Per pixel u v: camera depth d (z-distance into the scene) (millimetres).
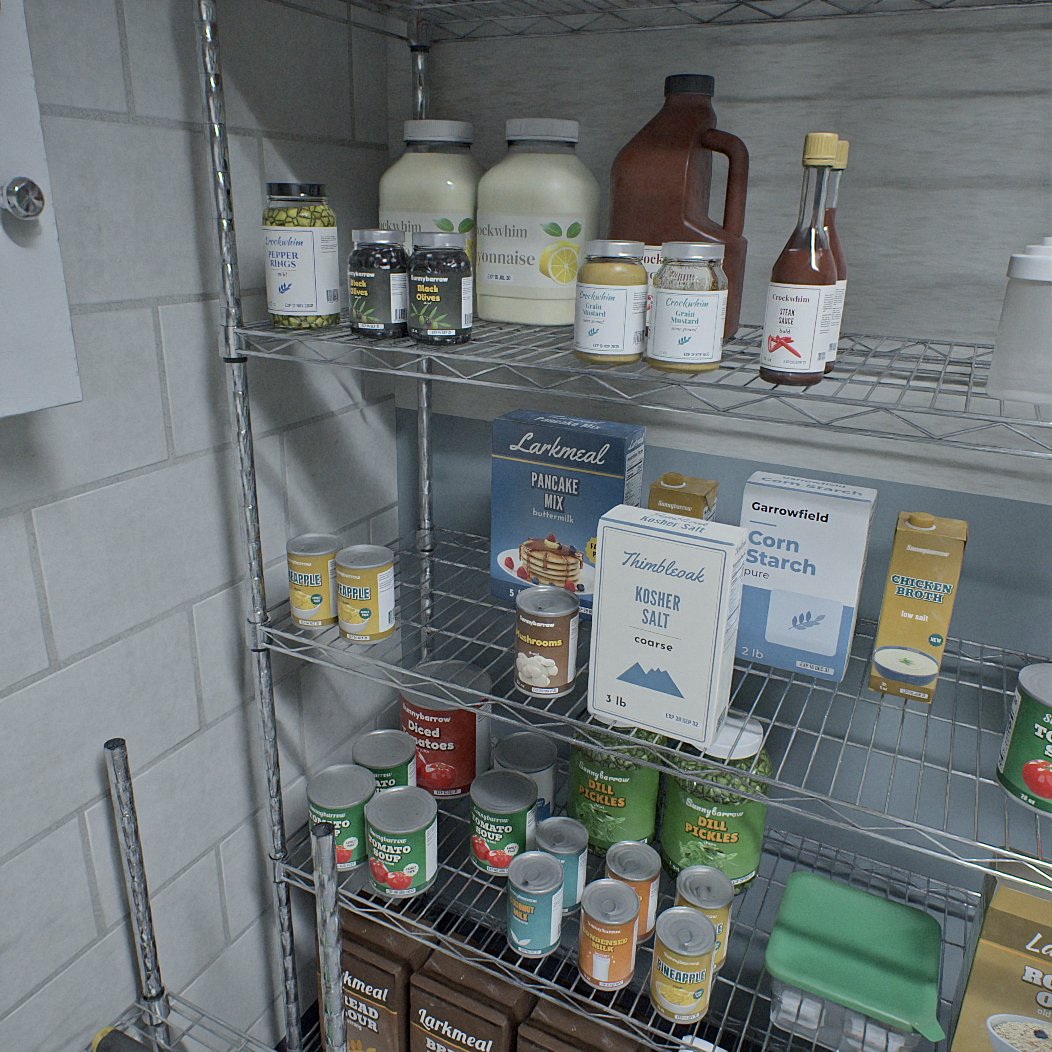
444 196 1144
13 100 727
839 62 1093
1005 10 1003
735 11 1129
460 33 1305
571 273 1116
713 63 1159
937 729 1283
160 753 1204
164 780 1220
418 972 1324
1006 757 884
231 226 1024
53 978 1111
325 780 1329
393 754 1395
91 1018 1178
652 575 913
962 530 996
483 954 1172
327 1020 1014
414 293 948
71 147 936
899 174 1098
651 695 957
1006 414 1122
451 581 1618
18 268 756
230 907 1396
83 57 931
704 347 830
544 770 1375
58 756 1057
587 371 855
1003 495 1151
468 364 1465
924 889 1336
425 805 1281
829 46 1093
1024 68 1010
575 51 1236
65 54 913
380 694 1685
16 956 1055
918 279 1123
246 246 1181
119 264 1013
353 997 1377
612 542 926
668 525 912
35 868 1056
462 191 1150
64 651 1039
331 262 1038
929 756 1300
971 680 1240
